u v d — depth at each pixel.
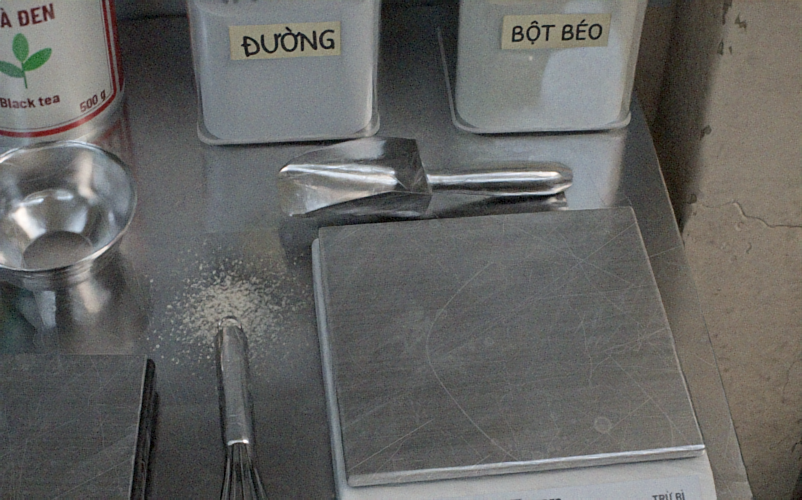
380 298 0.893
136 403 0.879
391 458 0.817
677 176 1.236
